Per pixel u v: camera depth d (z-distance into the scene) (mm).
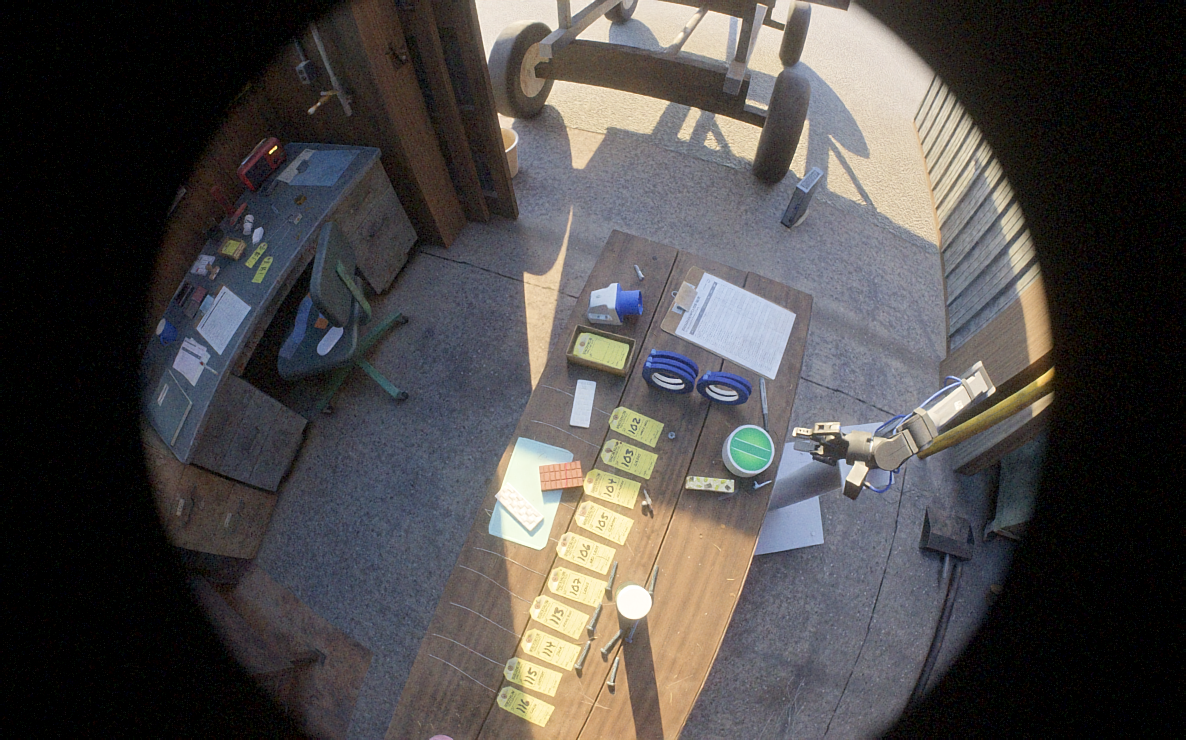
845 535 1696
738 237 2301
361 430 1921
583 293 1184
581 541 945
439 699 799
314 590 1625
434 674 823
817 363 2010
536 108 2680
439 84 1504
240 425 1394
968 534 1627
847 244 2297
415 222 2158
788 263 2235
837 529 1709
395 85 1387
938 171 2392
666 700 800
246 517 1556
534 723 782
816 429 845
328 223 1338
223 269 1410
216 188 1370
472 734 766
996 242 1602
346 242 1463
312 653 1460
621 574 916
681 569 916
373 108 1434
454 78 1578
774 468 996
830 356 2023
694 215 2361
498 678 825
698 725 1414
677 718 781
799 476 1364
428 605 1627
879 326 2087
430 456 1874
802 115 1867
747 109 2178
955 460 1766
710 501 972
